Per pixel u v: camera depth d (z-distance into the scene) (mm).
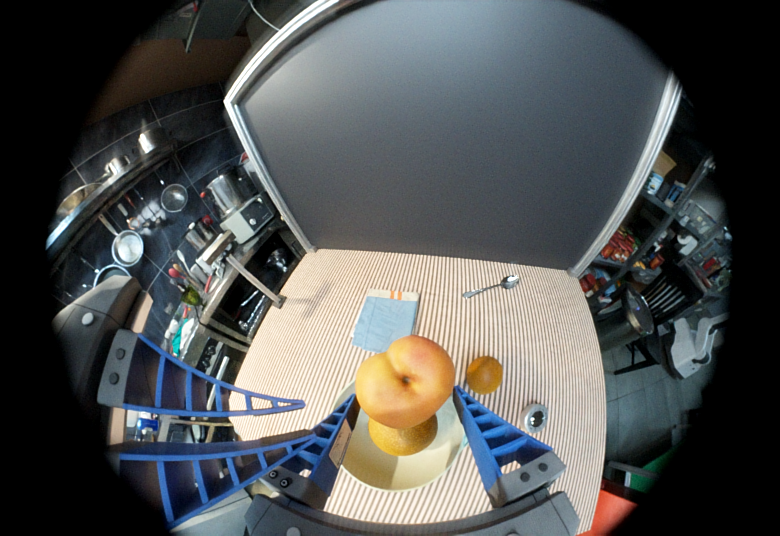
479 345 310
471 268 462
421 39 78
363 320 411
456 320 367
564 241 285
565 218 240
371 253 596
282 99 190
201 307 447
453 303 400
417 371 94
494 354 285
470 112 178
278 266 992
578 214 209
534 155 184
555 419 117
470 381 224
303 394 290
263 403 260
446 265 491
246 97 157
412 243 510
